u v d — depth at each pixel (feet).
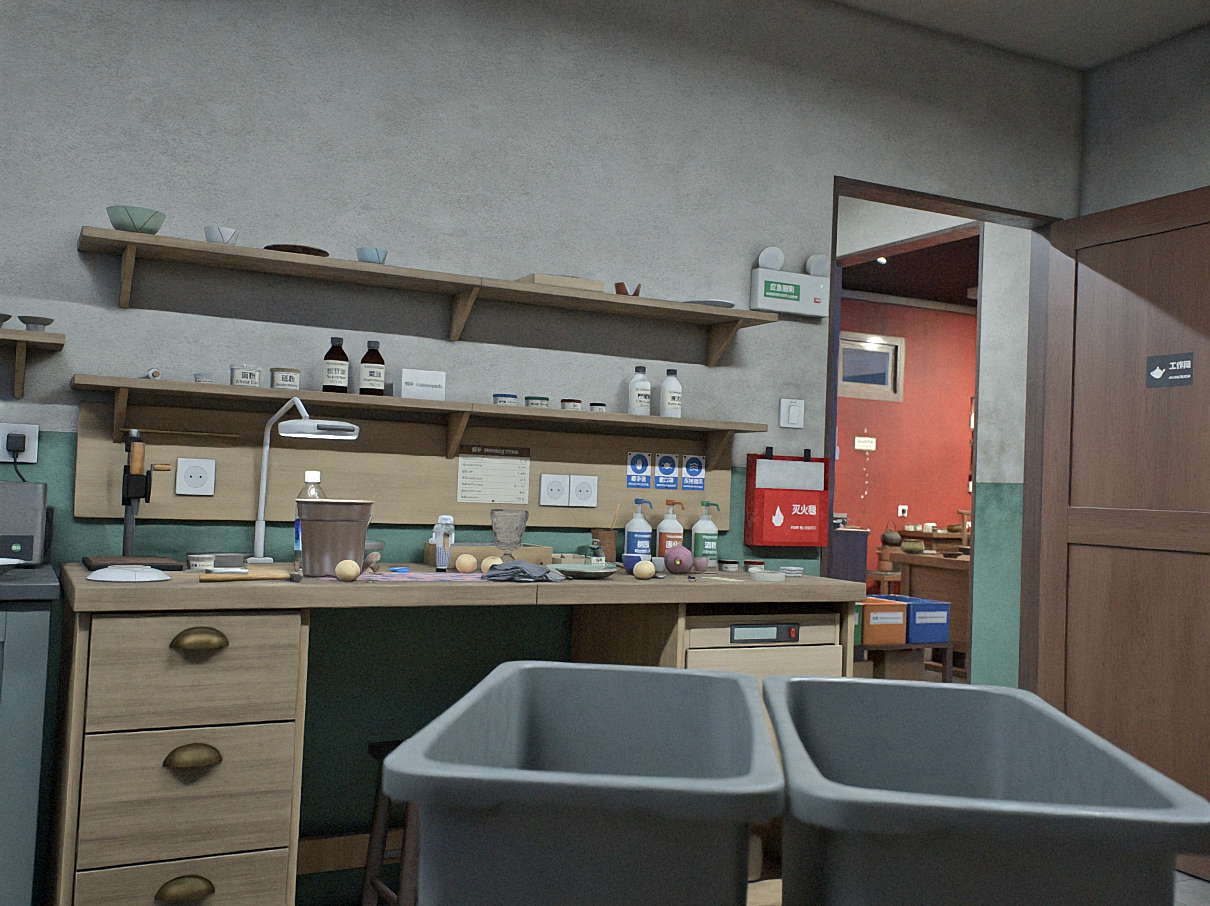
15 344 8.298
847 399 30.902
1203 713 11.357
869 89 12.123
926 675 23.569
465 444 9.993
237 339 9.205
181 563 8.823
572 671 4.145
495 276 10.204
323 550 7.906
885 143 12.215
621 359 10.767
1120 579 12.245
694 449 11.043
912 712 4.050
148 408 8.843
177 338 9.003
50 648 8.591
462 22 10.088
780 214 11.599
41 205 8.591
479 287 9.526
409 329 9.844
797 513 11.462
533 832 2.595
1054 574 12.973
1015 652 14.038
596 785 2.527
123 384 8.304
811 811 2.523
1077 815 2.443
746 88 11.425
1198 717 11.401
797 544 11.460
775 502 11.343
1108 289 12.557
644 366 10.520
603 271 10.690
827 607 9.766
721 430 10.889
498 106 10.232
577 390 10.558
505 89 10.264
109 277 8.791
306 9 9.480
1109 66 13.265
